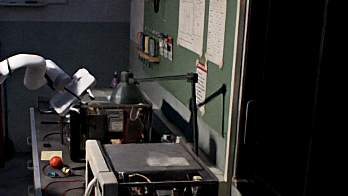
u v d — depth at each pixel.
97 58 5.843
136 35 4.164
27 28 5.656
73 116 2.762
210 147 2.566
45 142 3.080
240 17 2.130
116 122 2.830
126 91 2.606
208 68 2.519
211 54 2.470
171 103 3.224
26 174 5.339
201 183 1.742
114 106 2.786
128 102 2.597
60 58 5.784
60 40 5.737
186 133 2.940
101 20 5.749
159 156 1.980
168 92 3.285
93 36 5.778
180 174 1.857
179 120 3.066
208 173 1.837
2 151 5.672
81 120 2.806
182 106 3.003
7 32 5.636
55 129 3.404
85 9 5.696
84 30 5.748
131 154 1.997
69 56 5.793
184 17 2.868
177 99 3.035
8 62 2.284
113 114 2.885
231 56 2.239
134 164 1.895
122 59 5.886
